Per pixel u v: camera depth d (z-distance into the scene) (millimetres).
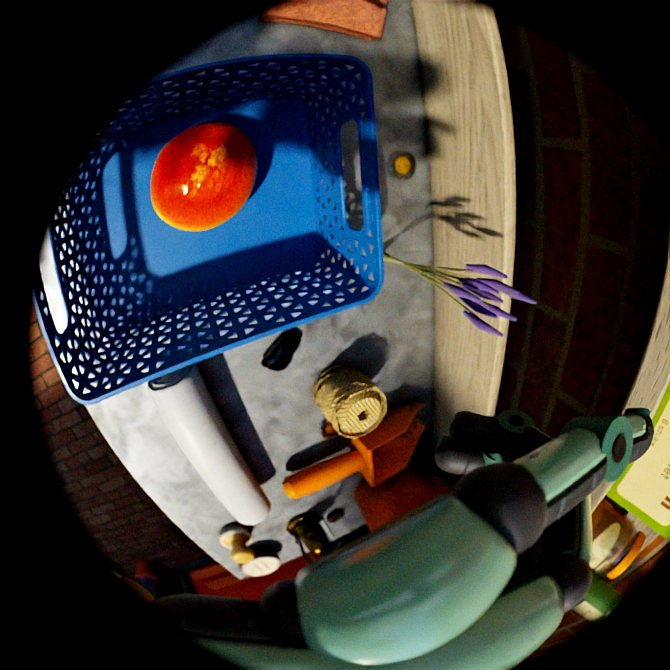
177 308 267
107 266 205
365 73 172
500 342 385
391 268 400
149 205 210
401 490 486
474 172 312
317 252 331
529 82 254
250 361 343
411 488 487
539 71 232
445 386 510
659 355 111
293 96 234
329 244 307
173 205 192
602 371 338
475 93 254
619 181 231
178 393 248
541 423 458
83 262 185
